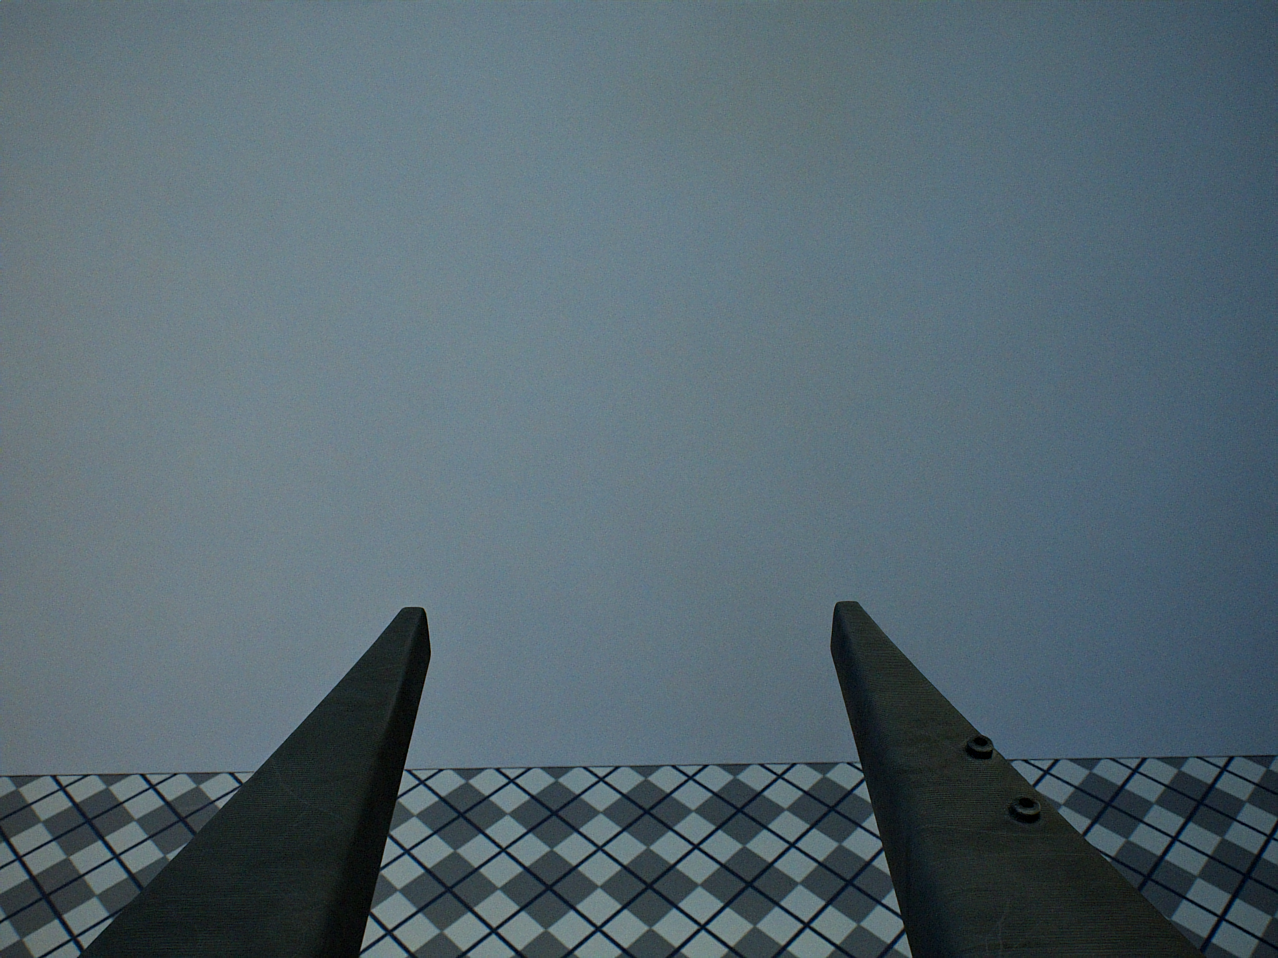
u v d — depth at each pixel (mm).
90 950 117
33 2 565
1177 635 769
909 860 132
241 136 598
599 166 609
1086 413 686
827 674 781
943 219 626
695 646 767
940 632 765
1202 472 707
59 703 783
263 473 697
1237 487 713
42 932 692
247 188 612
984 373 672
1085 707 799
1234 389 679
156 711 788
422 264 634
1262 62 588
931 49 582
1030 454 699
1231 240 634
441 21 572
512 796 793
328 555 727
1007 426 689
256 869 127
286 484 701
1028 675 784
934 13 574
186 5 567
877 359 666
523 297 644
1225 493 715
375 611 749
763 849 747
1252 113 600
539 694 785
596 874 730
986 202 622
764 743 810
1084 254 637
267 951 116
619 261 635
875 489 709
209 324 649
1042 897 122
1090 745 816
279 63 581
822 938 684
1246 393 681
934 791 137
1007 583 746
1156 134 605
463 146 603
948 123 601
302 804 136
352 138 600
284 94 588
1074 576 744
